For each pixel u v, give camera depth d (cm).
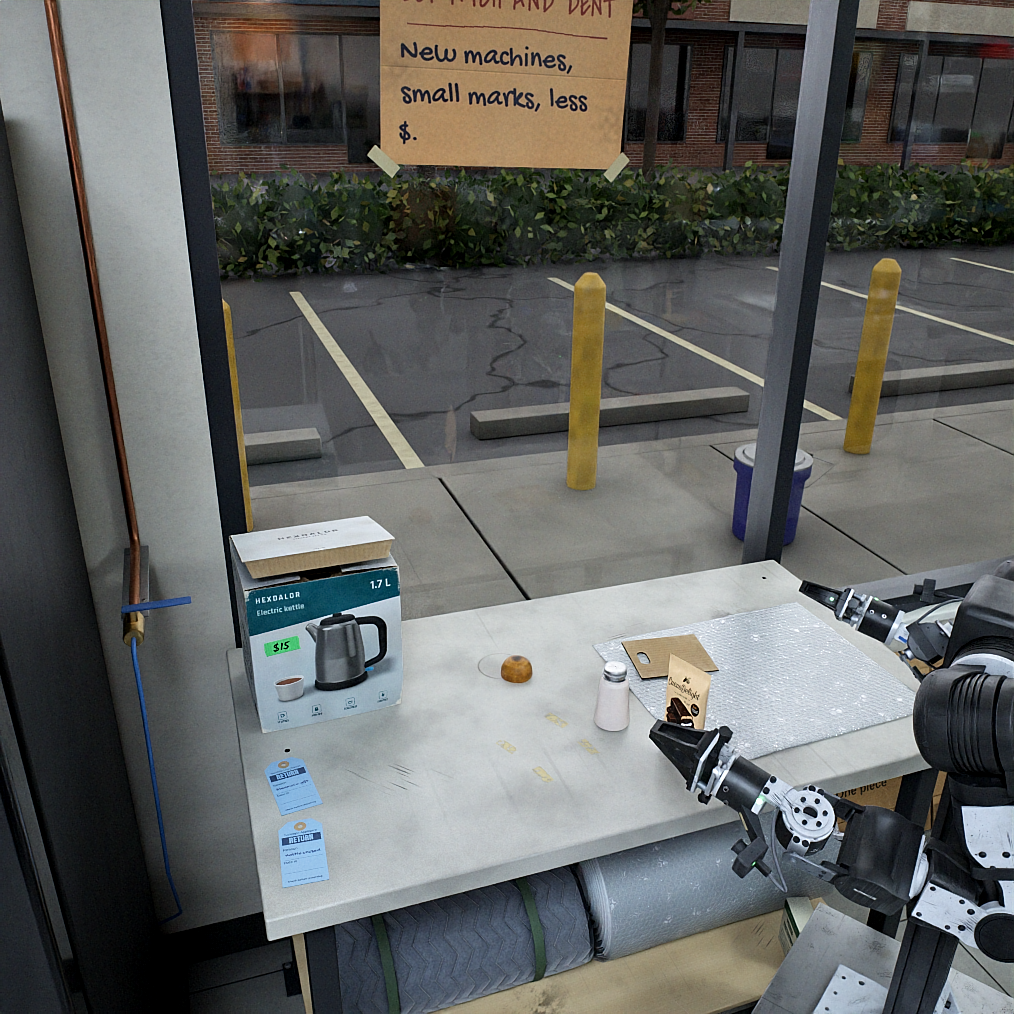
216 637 175.1
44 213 138.6
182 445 159.1
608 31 161.0
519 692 161.5
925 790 160.3
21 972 91.5
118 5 131.5
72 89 133.7
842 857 100.2
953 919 96.3
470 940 165.4
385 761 144.5
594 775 142.3
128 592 148.5
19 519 102.6
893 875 98.1
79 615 138.3
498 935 166.8
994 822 93.3
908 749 148.5
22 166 135.3
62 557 129.4
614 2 159.4
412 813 134.3
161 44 135.2
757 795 103.9
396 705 157.6
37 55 130.6
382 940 161.6
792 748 148.6
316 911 118.6
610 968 180.7
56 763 104.9
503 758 145.6
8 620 90.5
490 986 167.0
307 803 135.7
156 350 151.6
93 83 134.2
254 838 129.3
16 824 85.3
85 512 158.0
